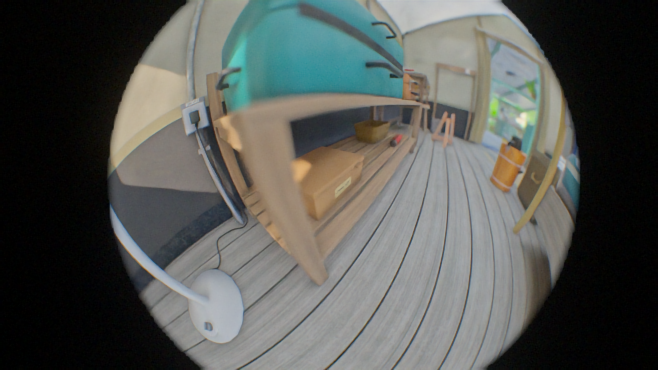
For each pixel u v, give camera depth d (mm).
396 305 271
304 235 201
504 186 607
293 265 391
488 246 341
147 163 132
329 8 94
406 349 146
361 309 273
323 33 115
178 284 100
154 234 152
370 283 341
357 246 459
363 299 299
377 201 655
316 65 134
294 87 127
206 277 251
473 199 604
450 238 433
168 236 224
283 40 90
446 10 550
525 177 458
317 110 150
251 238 464
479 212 513
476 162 1042
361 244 465
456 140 1689
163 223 209
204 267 294
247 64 122
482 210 520
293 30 87
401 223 534
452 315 188
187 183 317
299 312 259
